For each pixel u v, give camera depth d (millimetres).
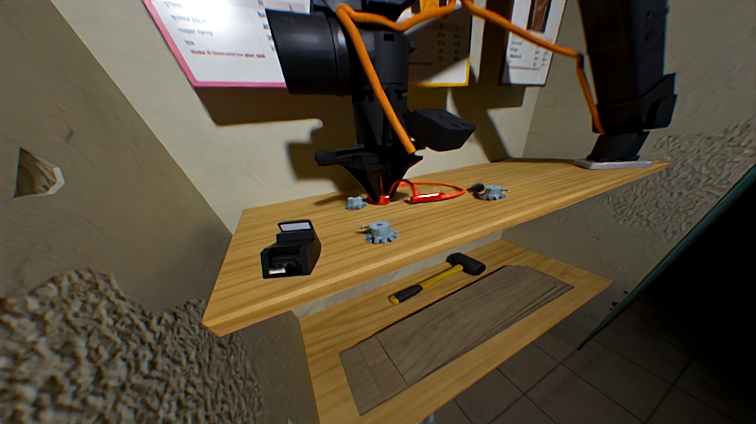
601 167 368
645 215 456
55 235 107
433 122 162
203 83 220
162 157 255
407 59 182
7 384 72
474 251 761
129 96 241
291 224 186
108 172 161
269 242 216
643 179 436
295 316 525
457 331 443
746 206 1604
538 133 563
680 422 551
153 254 165
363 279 160
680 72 350
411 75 313
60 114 144
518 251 733
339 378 396
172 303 160
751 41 294
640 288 602
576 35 431
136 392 108
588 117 467
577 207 559
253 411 191
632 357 708
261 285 148
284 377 290
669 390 616
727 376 633
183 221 231
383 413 339
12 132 110
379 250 178
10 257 87
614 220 505
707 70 330
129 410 101
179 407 126
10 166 102
